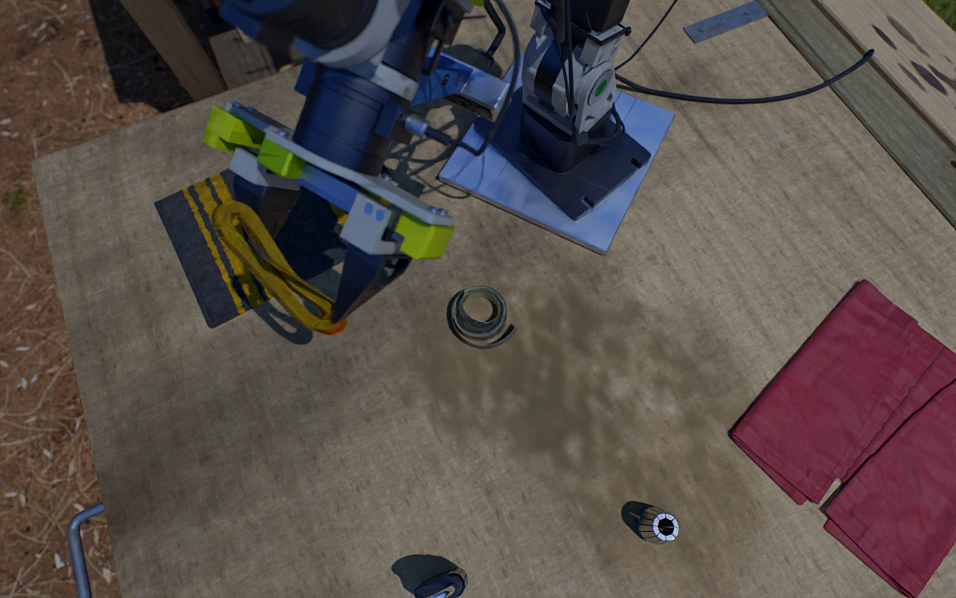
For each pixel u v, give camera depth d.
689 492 0.529
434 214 0.298
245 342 0.582
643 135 0.660
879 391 0.559
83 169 0.660
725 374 0.571
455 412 0.556
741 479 0.534
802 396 0.558
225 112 0.328
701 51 0.726
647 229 0.631
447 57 0.418
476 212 0.638
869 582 0.502
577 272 0.612
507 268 0.613
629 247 0.623
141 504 0.525
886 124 0.680
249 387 0.565
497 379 0.568
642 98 0.698
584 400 0.561
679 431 0.550
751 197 0.646
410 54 0.297
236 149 0.333
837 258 0.618
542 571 0.505
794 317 0.593
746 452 0.540
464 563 0.507
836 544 0.513
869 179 0.656
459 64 0.413
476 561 0.508
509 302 0.599
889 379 0.563
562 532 0.517
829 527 0.516
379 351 0.579
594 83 0.505
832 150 0.670
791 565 0.507
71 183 0.653
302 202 0.639
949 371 0.570
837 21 0.795
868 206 0.642
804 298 0.601
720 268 0.614
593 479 0.534
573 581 0.502
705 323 0.591
